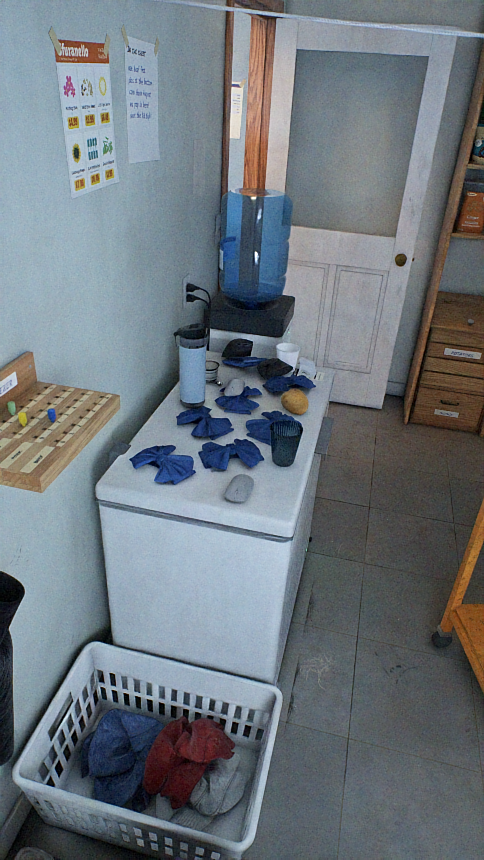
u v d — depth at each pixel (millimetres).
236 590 1480
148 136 1584
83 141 1262
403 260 3094
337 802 1614
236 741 1723
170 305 1993
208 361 1964
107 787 1586
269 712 1642
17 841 1488
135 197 1571
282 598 1475
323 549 2505
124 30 1355
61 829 1517
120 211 1497
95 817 1542
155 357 1935
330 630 2130
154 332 1886
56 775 1562
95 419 1095
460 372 3302
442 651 2077
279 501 1400
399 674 1984
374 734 1792
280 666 1923
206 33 1887
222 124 2221
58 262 1248
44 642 1490
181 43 1700
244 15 2993
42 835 1503
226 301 2292
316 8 2906
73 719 1632
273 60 2875
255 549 1393
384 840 1538
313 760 1712
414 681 1964
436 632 2072
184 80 1771
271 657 1586
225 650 1611
